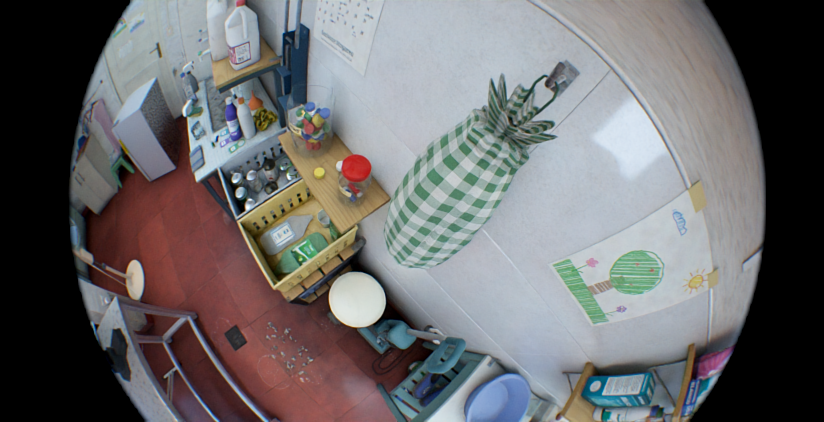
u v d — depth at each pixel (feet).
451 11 0.766
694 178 0.344
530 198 1.053
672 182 0.440
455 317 2.571
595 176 0.736
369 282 3.522
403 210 1.039
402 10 0.913
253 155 2.932
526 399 1.971
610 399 0.718
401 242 1.253
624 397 0.596
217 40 1.605
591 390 0.920
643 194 0.577
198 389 1.844
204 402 1.586
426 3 0.808
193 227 3.772
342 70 1.565
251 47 1.817
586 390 0.965
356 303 3.252
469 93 0.987
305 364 3.566
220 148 2.737
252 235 2.738
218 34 1.539
